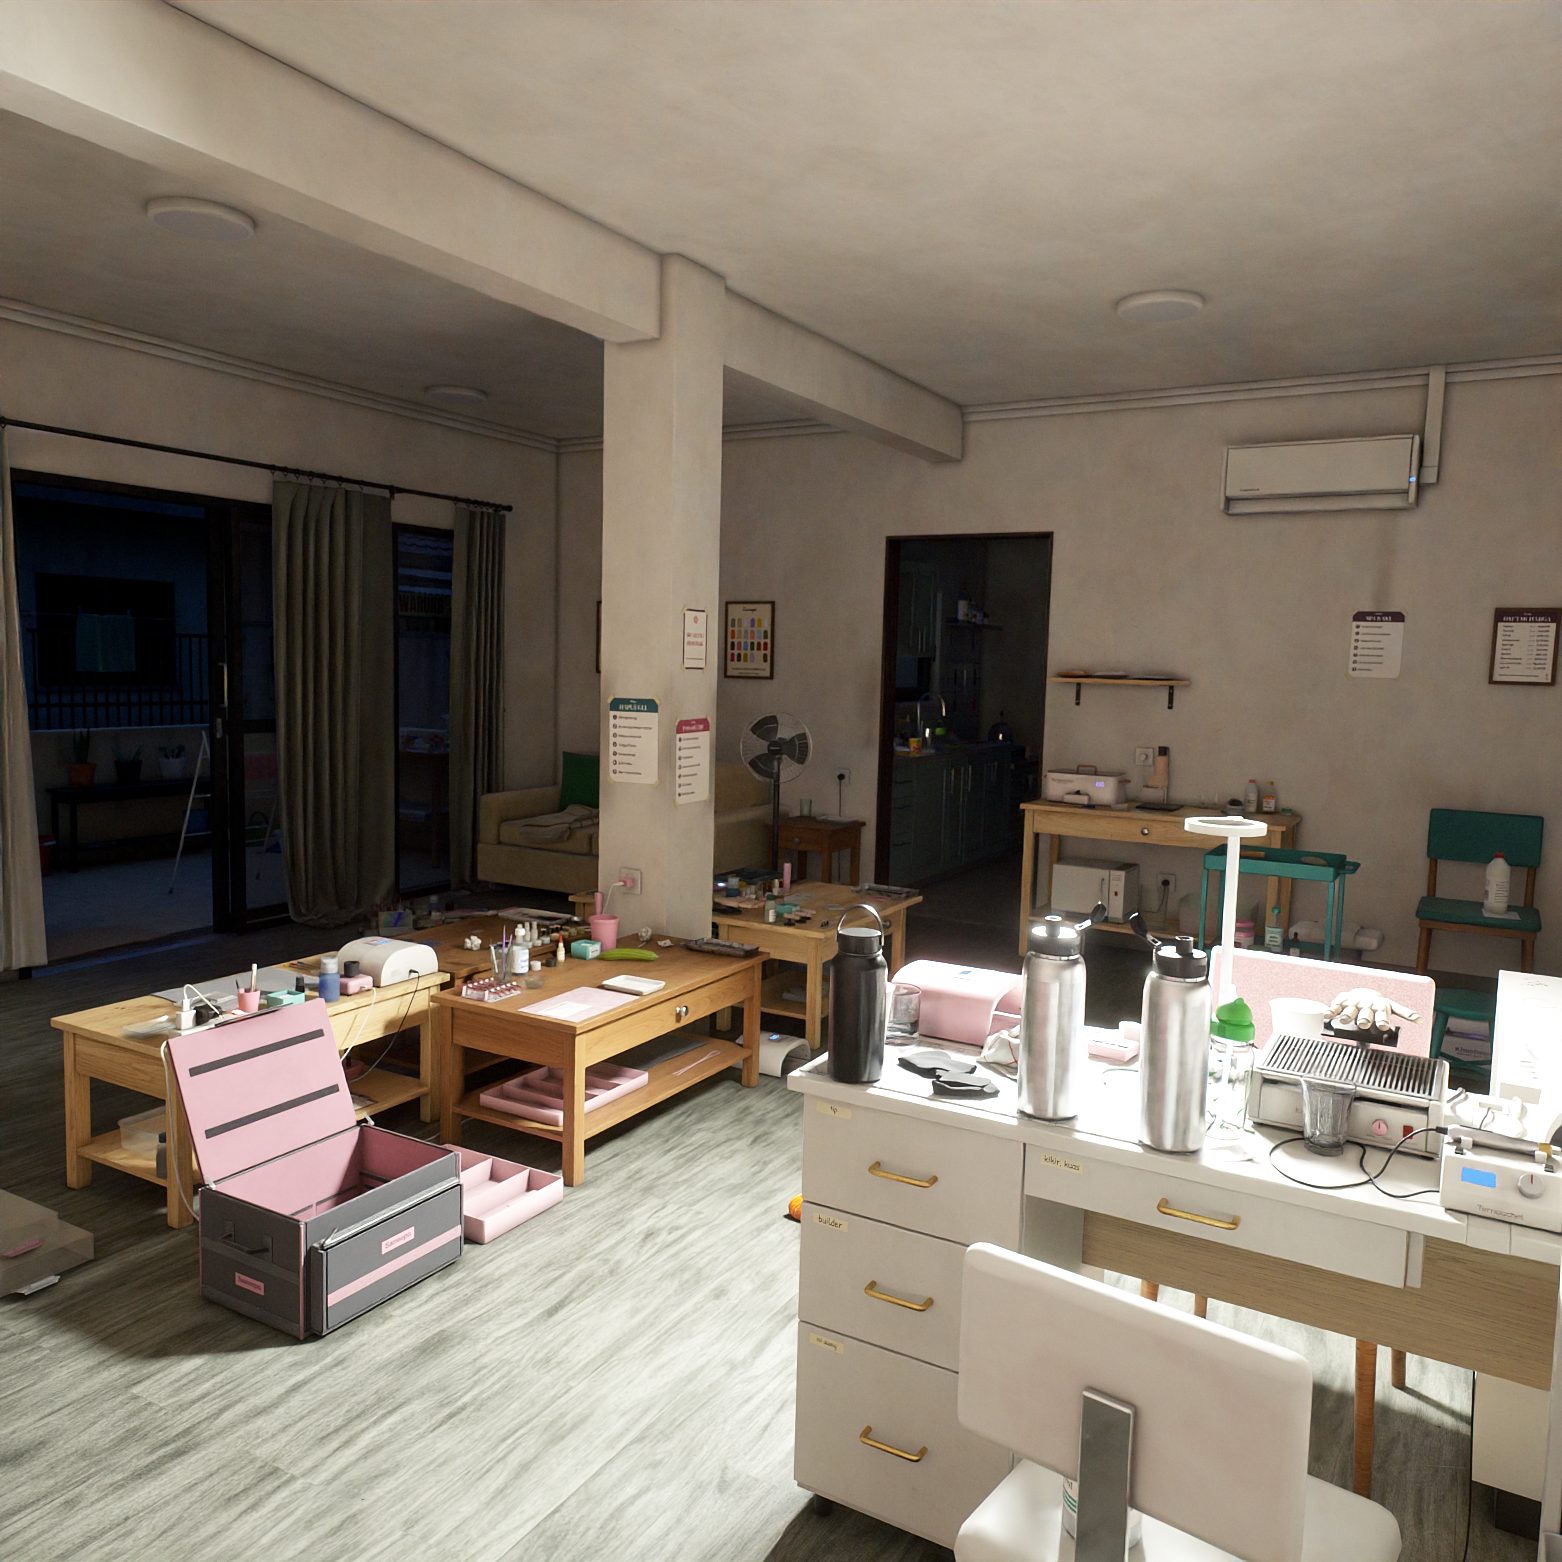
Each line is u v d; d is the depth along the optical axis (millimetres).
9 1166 3370
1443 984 5580
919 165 3341
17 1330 2579
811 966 4503
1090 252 4009
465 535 7081
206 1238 2687
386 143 3128
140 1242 2961
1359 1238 1593
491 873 7238
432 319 5036
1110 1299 1179
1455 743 5488
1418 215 3630
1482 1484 2214
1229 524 5891
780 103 2992
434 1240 2810
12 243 4243
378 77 2920
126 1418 2297
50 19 2417
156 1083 3040
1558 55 2690
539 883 7059
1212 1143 1748
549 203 3656
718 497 4434
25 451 5074
